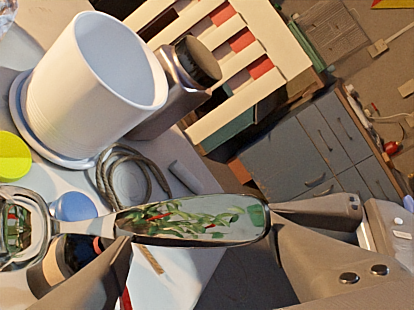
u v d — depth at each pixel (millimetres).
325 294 76
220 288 1698
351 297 60
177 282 506
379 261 82
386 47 2199
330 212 237
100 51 498
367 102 2387
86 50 490
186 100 543
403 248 209
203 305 1545
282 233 118
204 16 768
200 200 135
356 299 60
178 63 522
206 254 592
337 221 240
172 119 587
